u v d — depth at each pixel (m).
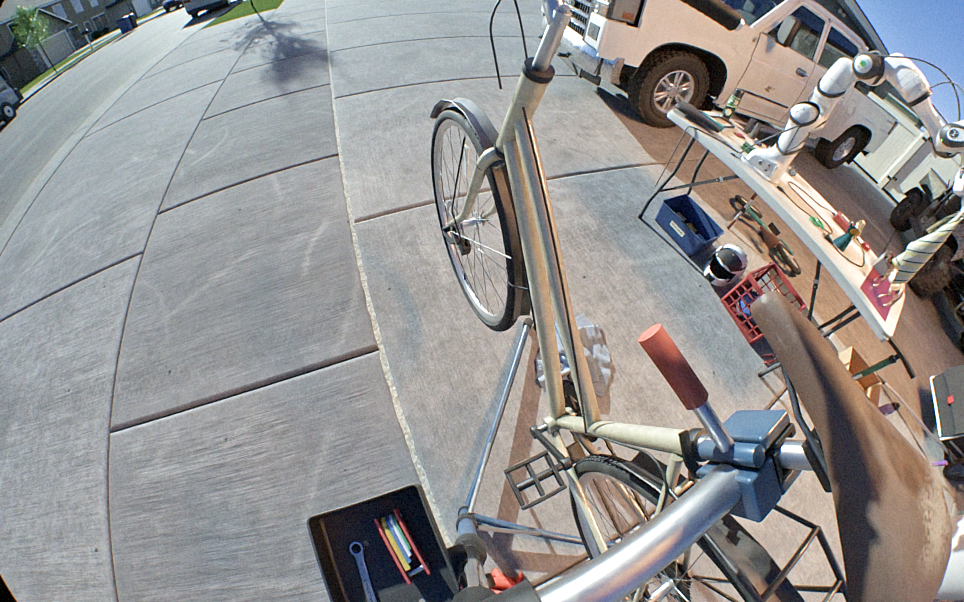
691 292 1.683
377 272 1.549
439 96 2.746
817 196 1.202
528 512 1.023
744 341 1.528
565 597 0.161
